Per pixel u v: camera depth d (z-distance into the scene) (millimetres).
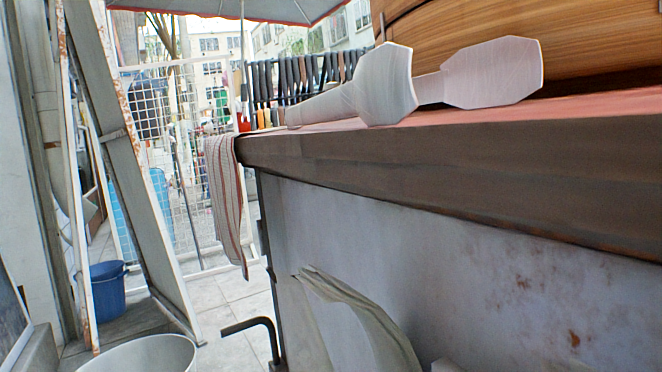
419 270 245
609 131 87
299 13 6093
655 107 87
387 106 168
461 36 252
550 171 102
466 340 214
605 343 142
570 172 97
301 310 225
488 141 121
